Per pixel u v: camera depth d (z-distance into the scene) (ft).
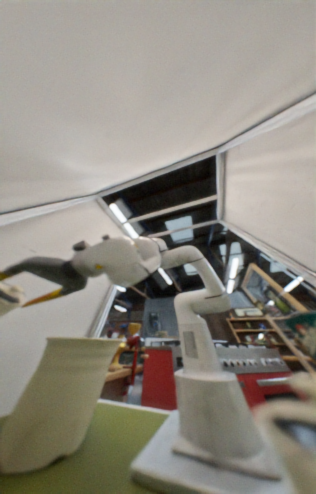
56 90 0.210
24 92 0.193
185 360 0.778
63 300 1.345
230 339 9.721
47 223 1.468
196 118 0.489
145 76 0.236
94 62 0.189
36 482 0.407
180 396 0.636
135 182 2.383
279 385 2.772
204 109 0.432
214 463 0.445
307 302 21.950
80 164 0.574
